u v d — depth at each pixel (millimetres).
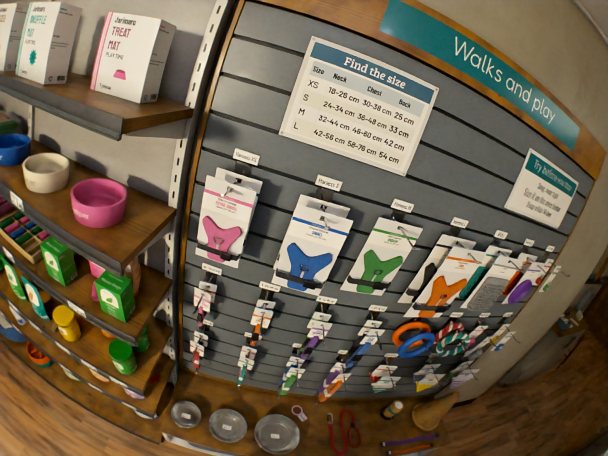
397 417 900
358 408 998
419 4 521
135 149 594
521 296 725
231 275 730
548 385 1406
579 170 691
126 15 366
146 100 446
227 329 810
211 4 503
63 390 518
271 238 706
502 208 708
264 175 642
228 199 544
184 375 894
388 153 633
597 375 1306
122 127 307
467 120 621
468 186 677
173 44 525
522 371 1388
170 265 687
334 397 1014
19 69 282
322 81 578
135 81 411
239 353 859
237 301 765
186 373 910
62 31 301
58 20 277
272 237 706
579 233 834
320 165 640
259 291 752
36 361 509
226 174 593
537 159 660
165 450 615
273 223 681
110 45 380
